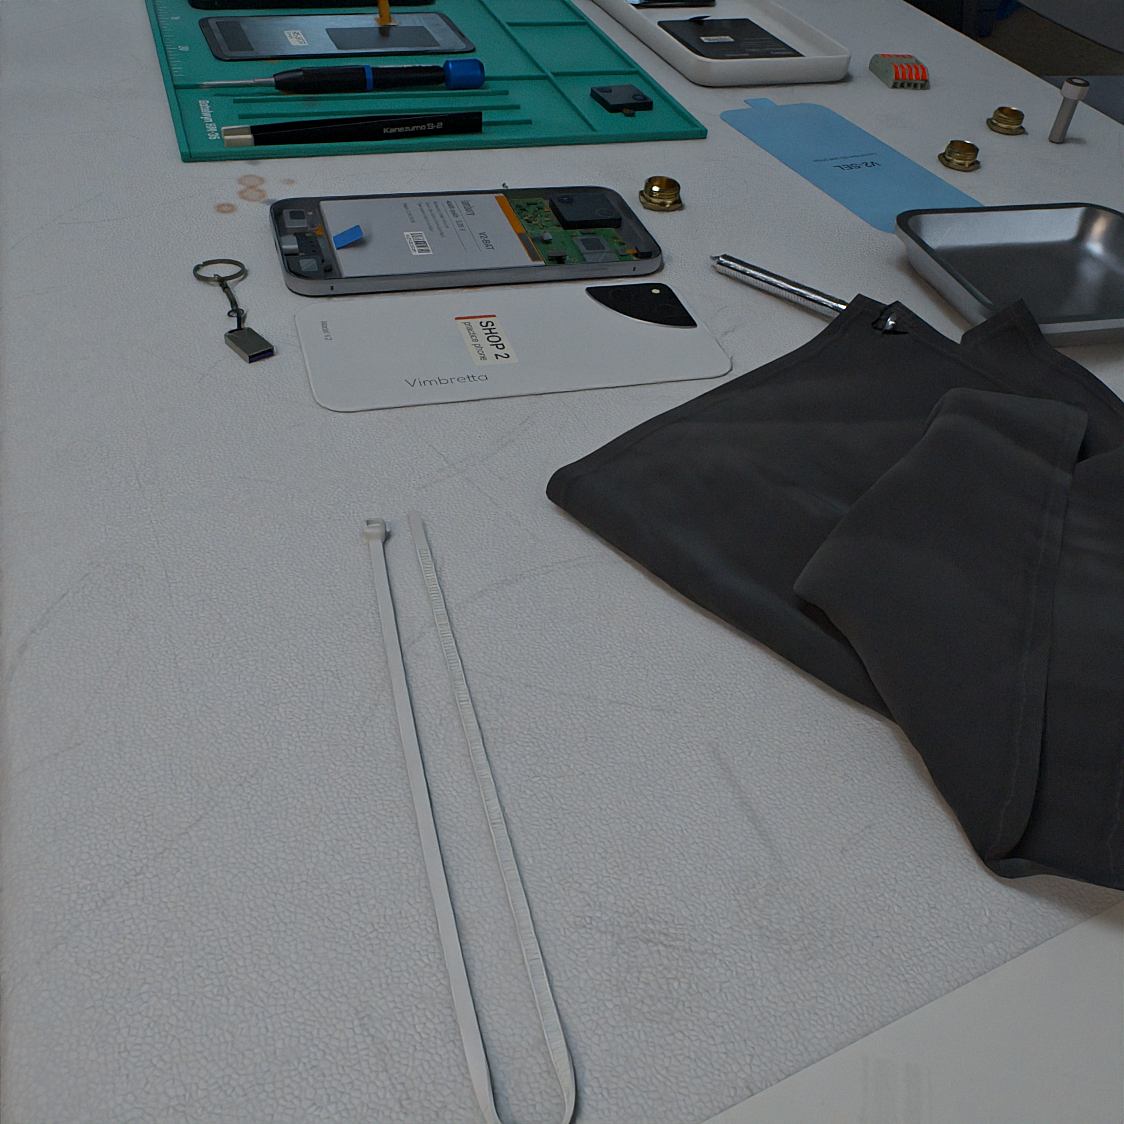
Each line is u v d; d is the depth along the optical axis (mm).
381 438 365
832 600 296
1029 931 251
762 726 288
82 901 235
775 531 333
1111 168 606
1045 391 415
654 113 598
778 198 536
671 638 309
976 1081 223
